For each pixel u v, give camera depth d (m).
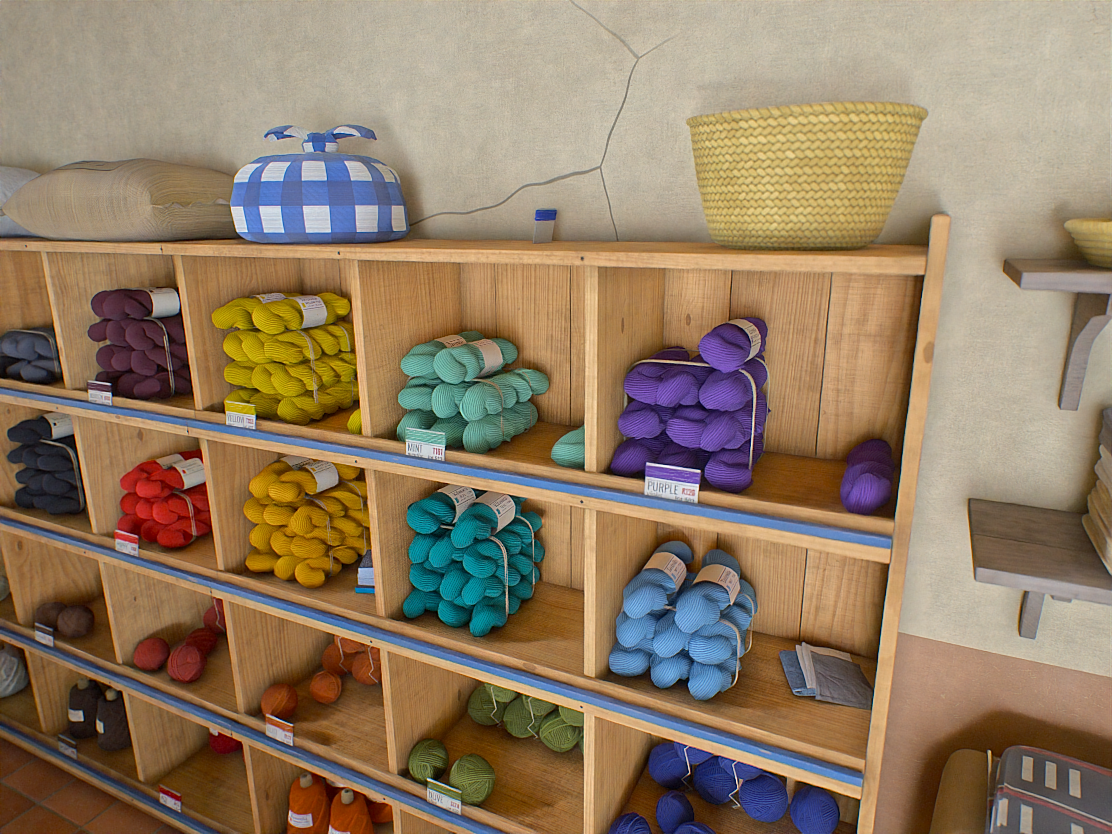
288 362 1.613
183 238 1.714
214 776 2.258
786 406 1.420
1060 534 1.169
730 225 1.125
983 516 1.239
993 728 1.406
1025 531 1.180
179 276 1.600
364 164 1.486
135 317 1.839
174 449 2.166
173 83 1.949
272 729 1.819
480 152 1.598
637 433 1.255
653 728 1.283
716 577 1.358
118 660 2.096
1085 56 1.110
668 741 1.729
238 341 1.651
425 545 1.540
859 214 1.062
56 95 2.169
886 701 1.121
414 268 1.526
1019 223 1.196
